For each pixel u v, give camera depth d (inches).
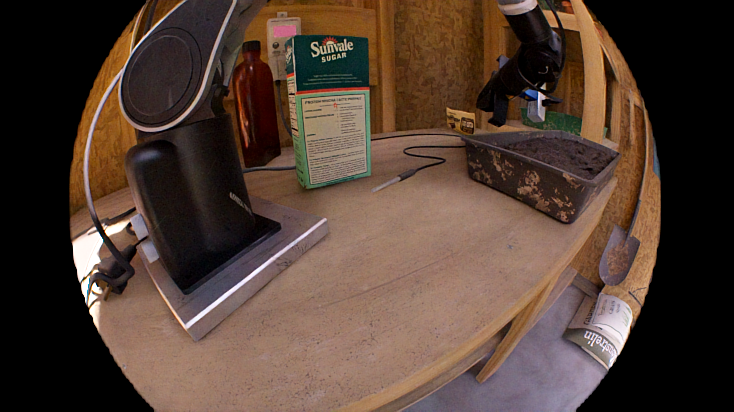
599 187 8.30
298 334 4.51
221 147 5.25
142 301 4.60
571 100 38.17
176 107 3.68
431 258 6.63
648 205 22.53
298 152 10.76
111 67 9.89
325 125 10.16
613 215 33.79
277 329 4.59
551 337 32.51
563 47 6.93
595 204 8.88
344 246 7.30
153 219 4.06
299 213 7.96
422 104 28.26
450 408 25.60
